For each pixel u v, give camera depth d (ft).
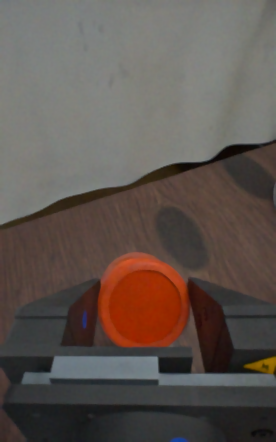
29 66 1.087
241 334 0.360
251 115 1.780
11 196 1.499
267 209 1.584
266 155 1.870
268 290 1.288
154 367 0.319
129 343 0.624
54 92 1.197
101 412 0.303
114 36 1.080
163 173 6.096
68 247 1.497
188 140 1.728
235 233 1.494
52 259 1.456
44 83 1.154
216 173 1.789
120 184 1.751
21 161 1.372
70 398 0.296
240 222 1.538
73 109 1.288
